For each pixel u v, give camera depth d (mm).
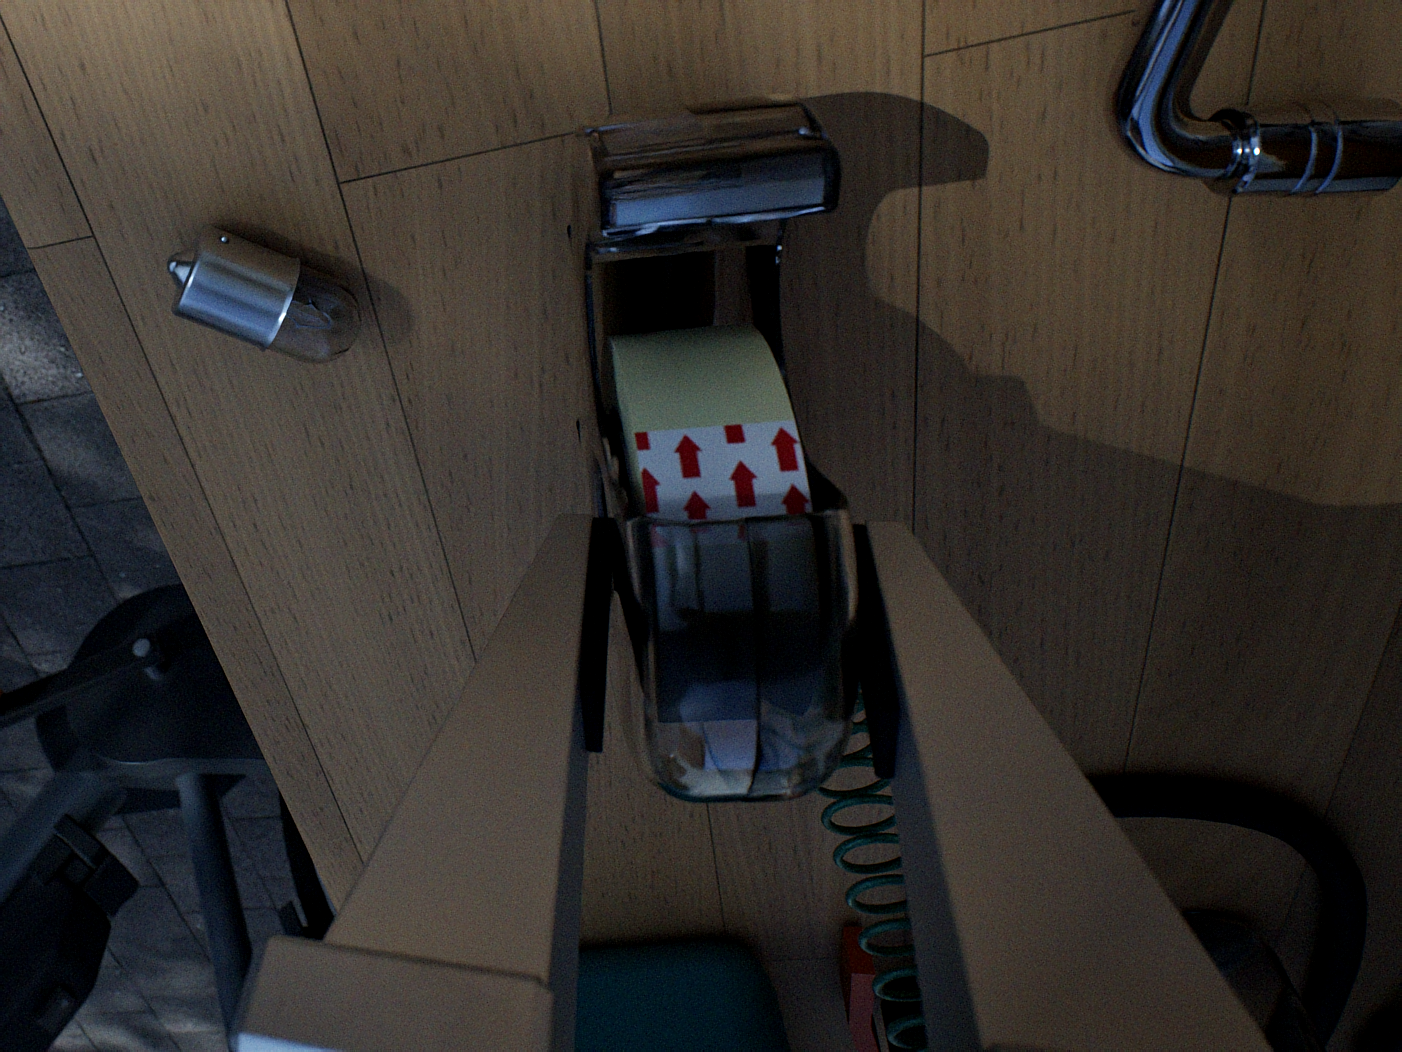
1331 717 239
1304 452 203
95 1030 2258
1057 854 111
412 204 192
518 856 121
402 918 117
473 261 197
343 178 191
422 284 201
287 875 1869
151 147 191
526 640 150
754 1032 283
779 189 133
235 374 216
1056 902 107
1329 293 185
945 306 193
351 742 276
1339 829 260
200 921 1980
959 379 201
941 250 187
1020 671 240
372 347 210
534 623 152
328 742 277
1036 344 196
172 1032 2228
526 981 105
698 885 296
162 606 1195
